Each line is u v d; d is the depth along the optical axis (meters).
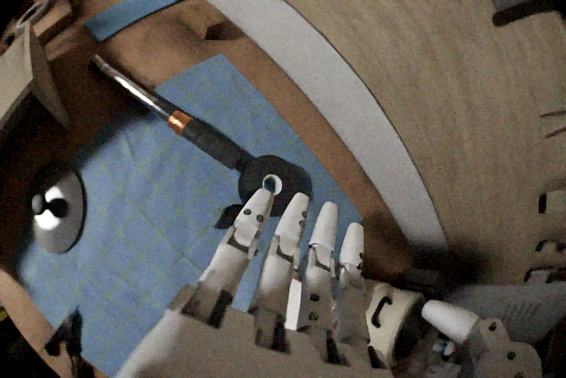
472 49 0.113
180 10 0.237
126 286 0.168
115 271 0.164
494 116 0.142
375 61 0.211
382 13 0.154
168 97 0.223
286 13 0.243
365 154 0.379
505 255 0.229
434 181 0.278
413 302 0.230
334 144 0.362
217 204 0.243
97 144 0.169
